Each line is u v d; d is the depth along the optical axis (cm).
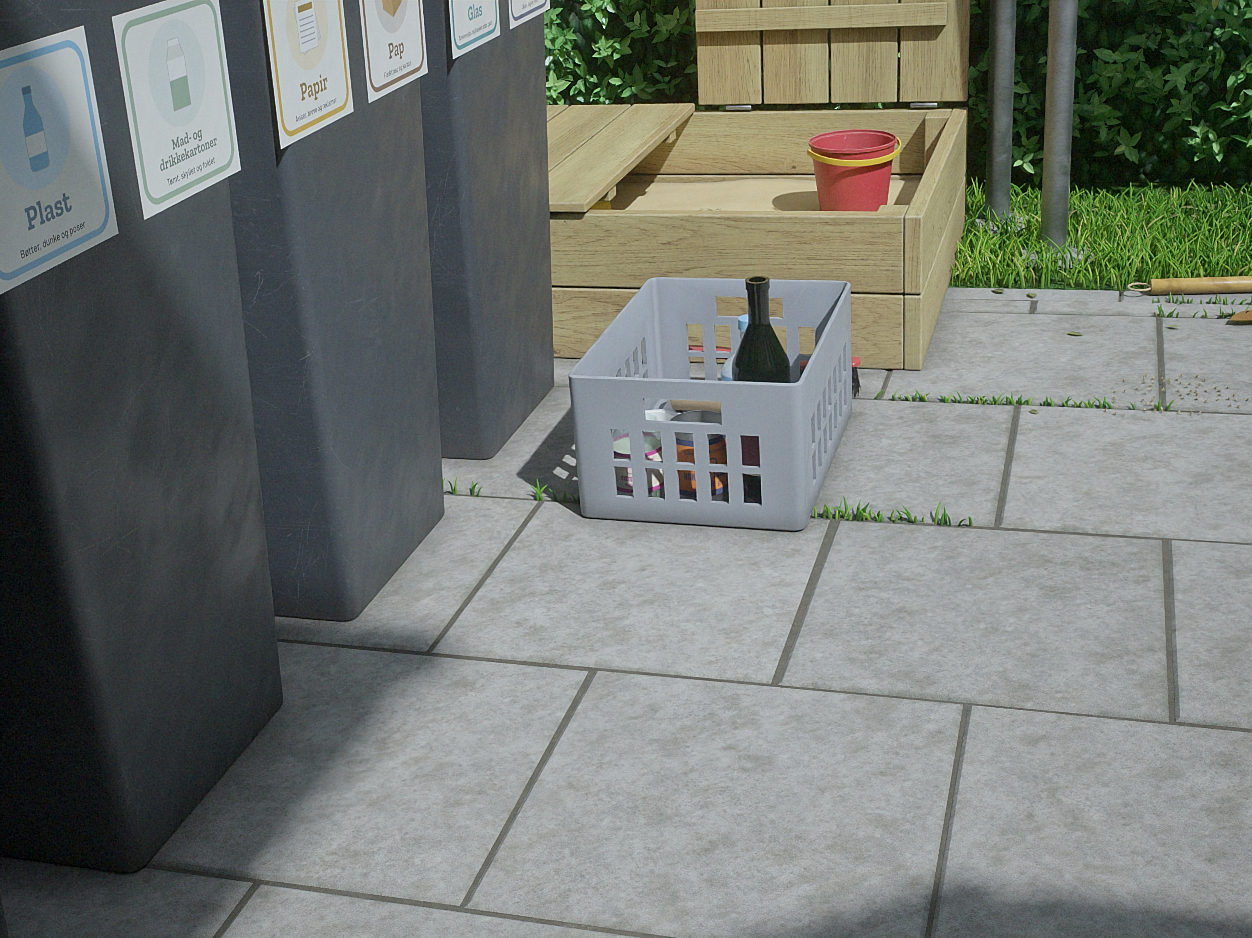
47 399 126.6
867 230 239.6
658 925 135.5
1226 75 314.7
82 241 128.9
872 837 144.1
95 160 129.5
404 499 197.8
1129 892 135.2
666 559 196.2
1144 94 322.5
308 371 172.0
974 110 329.2
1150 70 313.7
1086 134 331.5
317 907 141.0
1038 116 331.1
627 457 206.2
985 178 340.9
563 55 341.0
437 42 199.8
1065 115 280.2
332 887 143.7
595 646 178.4
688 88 343.9
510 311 228.4
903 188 300.8
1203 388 232.3
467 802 153.6
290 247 165.4
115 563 138.0
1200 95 319.1
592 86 343.0
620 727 163.1
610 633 180.8
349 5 170.4
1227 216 307.9
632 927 135.7
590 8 334.8
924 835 143.9
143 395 139.6
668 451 200.3
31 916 142.8
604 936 134.9
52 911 143.3
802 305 229.2
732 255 247.3
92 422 132.7
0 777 145.6
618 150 280.1
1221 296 267.4
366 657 179.9
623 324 221.1
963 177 298.9
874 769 153.5
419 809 153.1
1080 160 335.3
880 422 229.7
